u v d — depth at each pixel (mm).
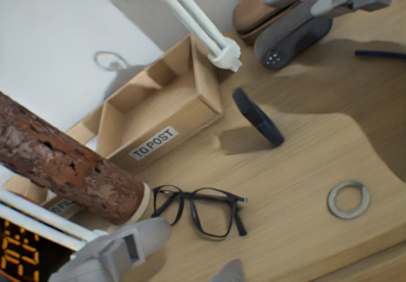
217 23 548
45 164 349
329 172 294
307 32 375
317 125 328
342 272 276
